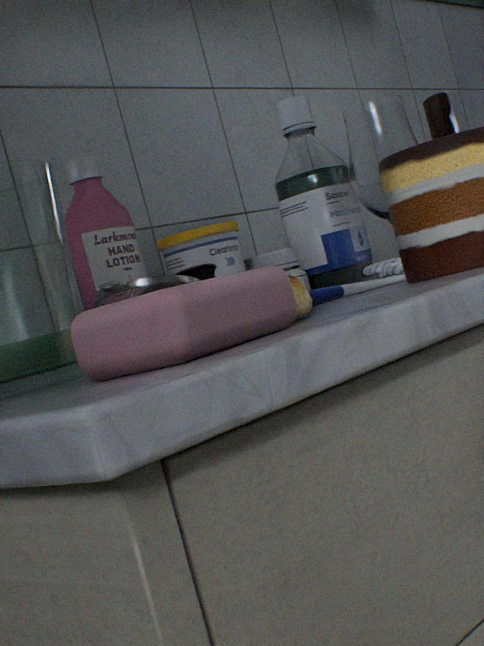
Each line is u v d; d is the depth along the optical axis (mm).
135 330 309
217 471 281
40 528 283
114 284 551
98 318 319
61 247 847
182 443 257
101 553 264
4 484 269
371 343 332
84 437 237
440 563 363
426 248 499
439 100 529
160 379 261
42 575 288
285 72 1148
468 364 405
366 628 322
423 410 372
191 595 265
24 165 832
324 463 320
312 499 312
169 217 957
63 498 271
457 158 482
